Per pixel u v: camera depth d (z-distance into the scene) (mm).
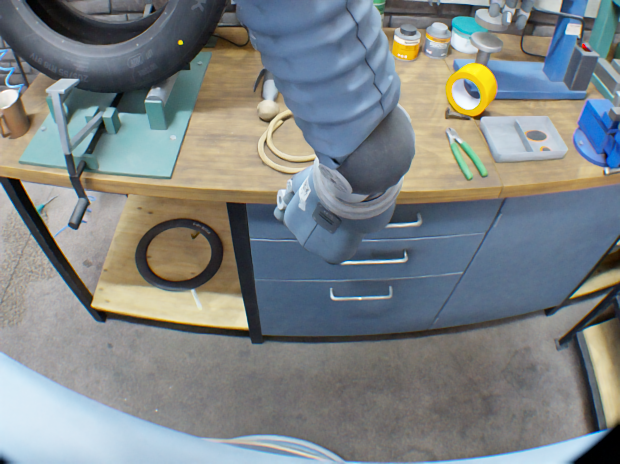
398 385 1151
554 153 816
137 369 1180
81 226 1714
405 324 1185
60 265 1086
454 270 992
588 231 930
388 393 1128
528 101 1020
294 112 289
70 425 102
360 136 291
